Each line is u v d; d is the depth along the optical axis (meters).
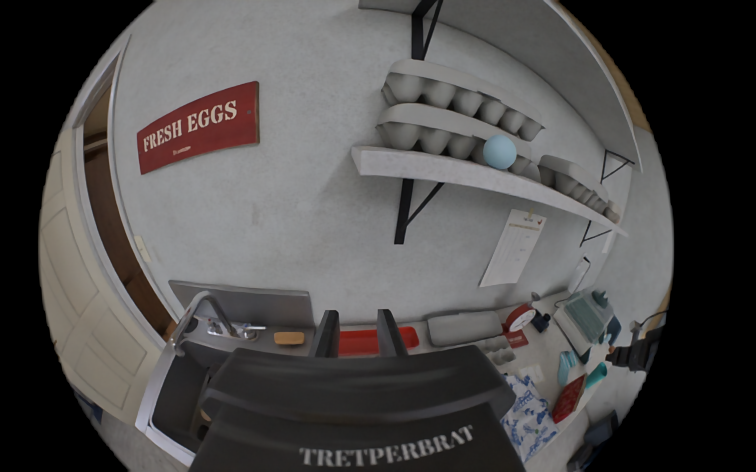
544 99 0.232
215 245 0.426
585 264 0.604
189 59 0.164
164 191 0.328
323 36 0.205
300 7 0.153
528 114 0.174
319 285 0.509
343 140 0.326
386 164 0.132
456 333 0.544
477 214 0.418
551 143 0.299
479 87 0.170
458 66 0.235
